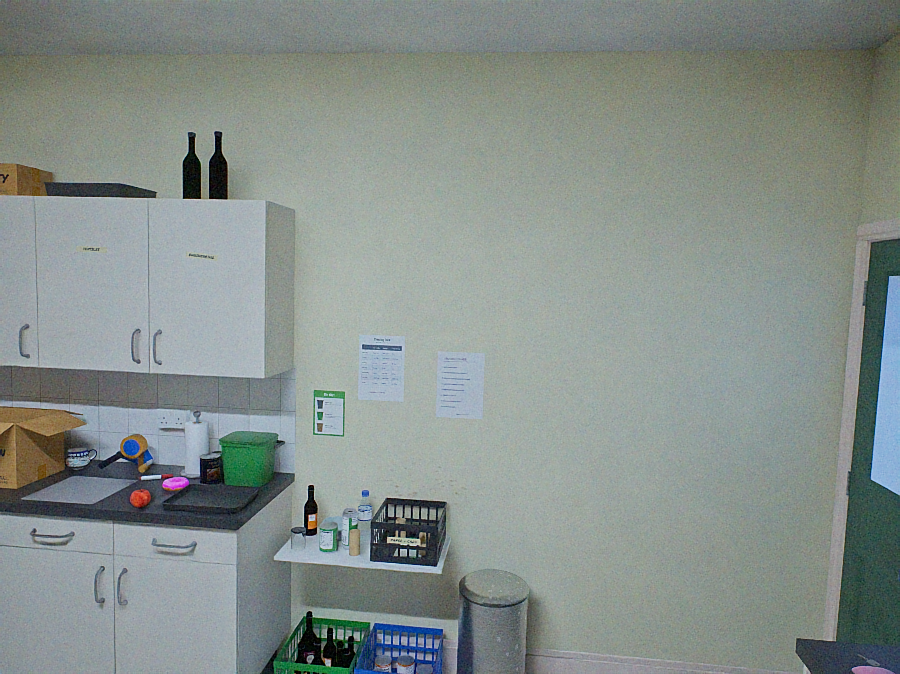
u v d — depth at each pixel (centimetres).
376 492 292.8
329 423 292.6
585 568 284.9
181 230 258.4
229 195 289.2
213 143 288.0
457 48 268.4
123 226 261.0
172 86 288.0
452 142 276.1
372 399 289.4
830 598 268.3
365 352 287.9
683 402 274.2
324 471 294.9
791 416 269.7
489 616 258.8
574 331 276.9
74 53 290.1
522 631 265.5
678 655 283.4
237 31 257.6
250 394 295.1
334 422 292.3
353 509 275.2
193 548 242.3
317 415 292.9
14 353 271.2
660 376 274.4
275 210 263.5
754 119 261.7
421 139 277.5
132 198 259.6
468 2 224.0
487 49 268.5
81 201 262.2
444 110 275.4
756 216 264.7
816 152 260.1
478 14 233.8
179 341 262.4
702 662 282.5
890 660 159.3
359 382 289.4
